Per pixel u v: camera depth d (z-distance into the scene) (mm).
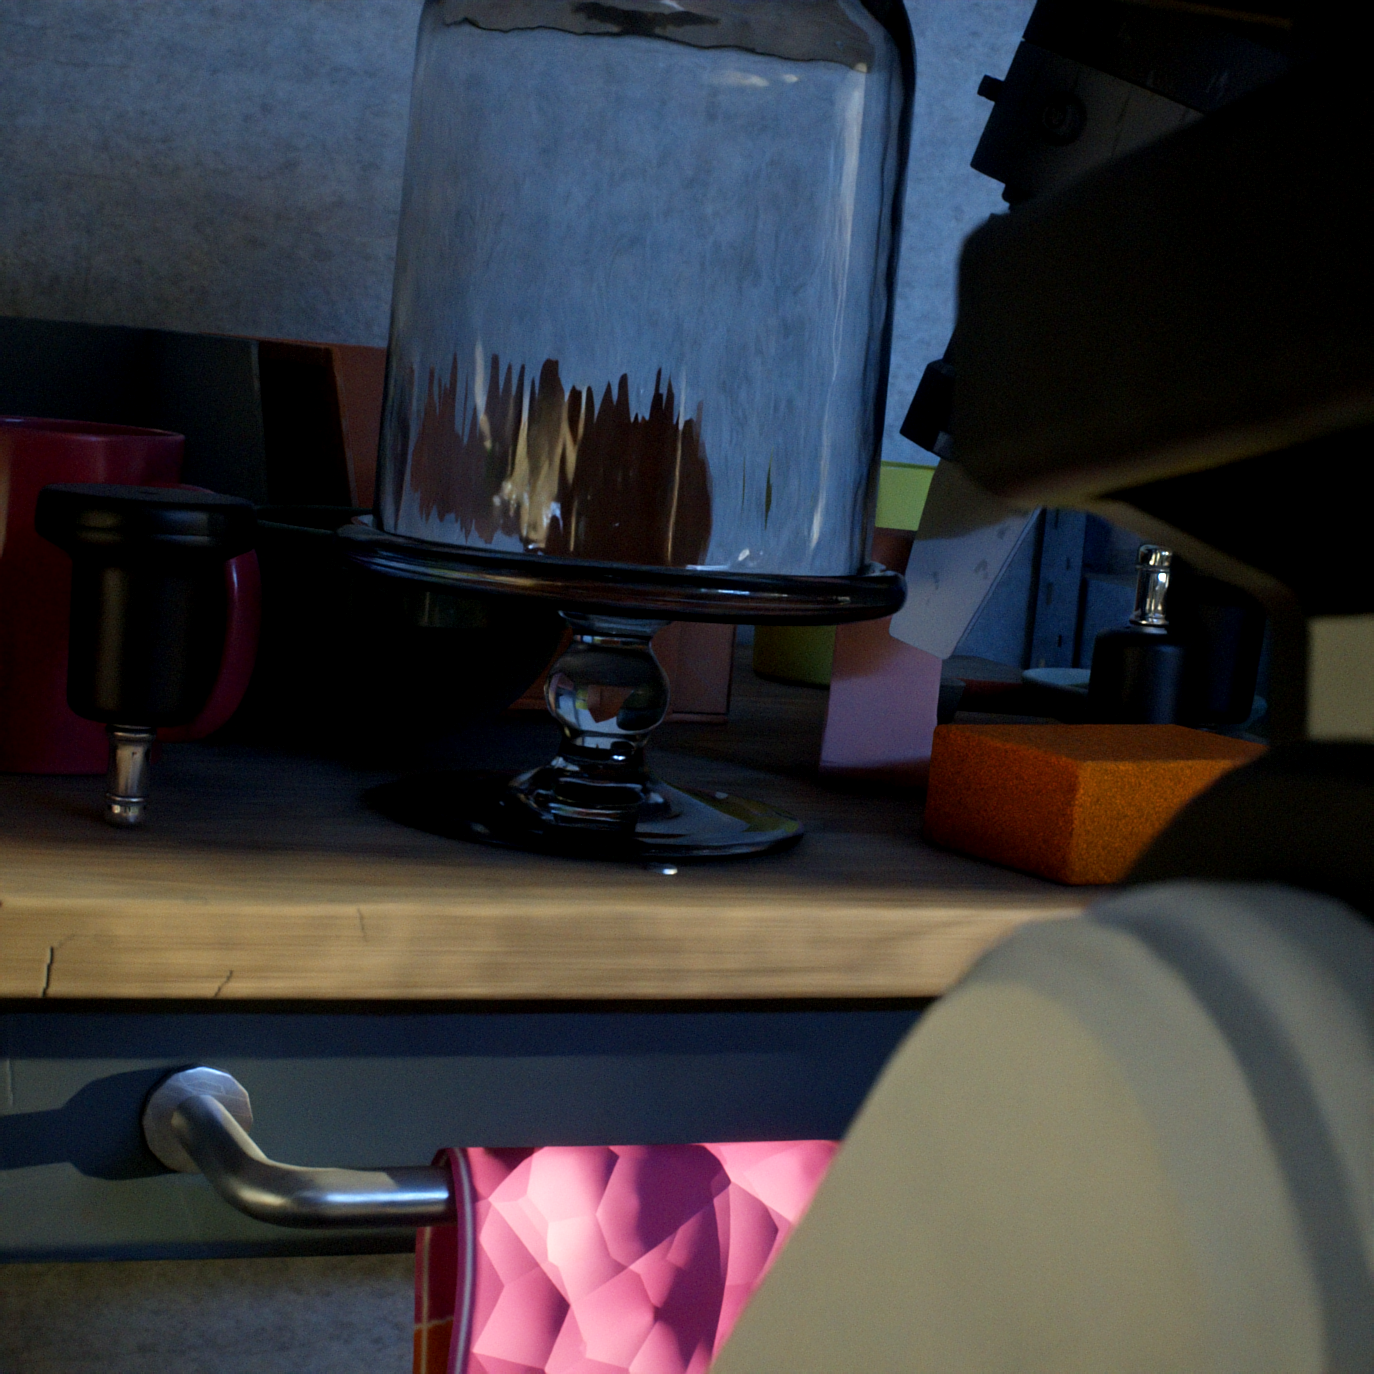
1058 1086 194
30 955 627
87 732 790
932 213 1359
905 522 1172
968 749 802
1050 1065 195
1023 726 829
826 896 722
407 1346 1333
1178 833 228
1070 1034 193
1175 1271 176
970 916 724
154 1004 677
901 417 1368
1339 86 213
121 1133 678
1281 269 220
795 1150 674
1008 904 735
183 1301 1285
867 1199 226
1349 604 282
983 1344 203
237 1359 1299
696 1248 654
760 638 1201
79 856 678
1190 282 235
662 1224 651
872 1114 227
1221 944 194
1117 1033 188
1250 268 225
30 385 1144
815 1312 236
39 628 779
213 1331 1293
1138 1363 180
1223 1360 170
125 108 1197
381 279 1254
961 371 282
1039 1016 198
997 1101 204
